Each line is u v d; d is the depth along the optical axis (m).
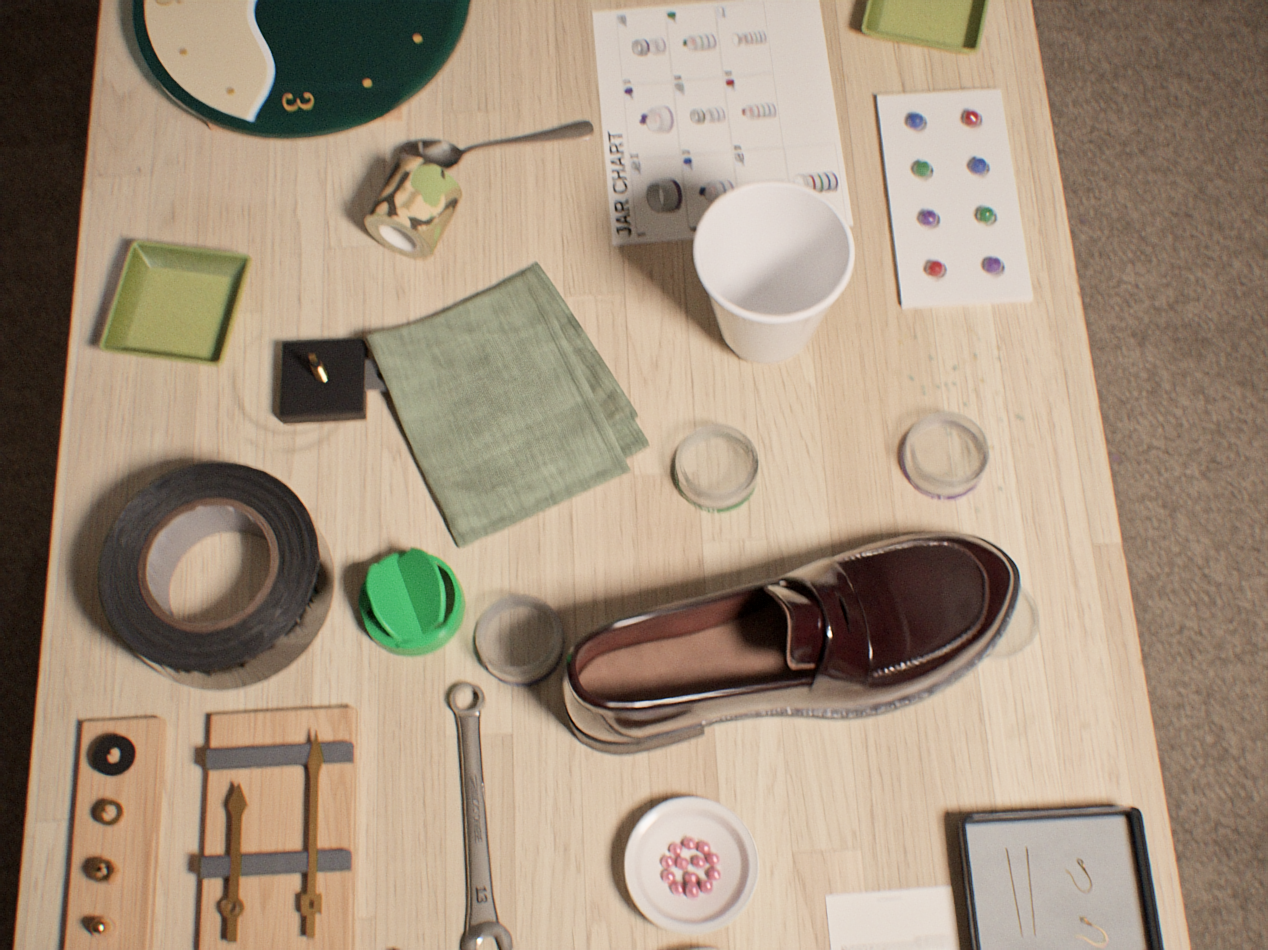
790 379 1.087
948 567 0.984
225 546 1.049
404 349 1.085
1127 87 2.070
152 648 0.975
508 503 1.054
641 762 0.993
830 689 0.954
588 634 0.929
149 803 0.978
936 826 0.975
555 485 1.059
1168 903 0.956
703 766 0.991
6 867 1.728
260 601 0.984
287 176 1.152
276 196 1.146
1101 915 0.946
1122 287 1.963
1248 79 2.071
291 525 1.002
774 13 1.197
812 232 1.030
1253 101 2.059
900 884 0.963
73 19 2.137
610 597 1.032
